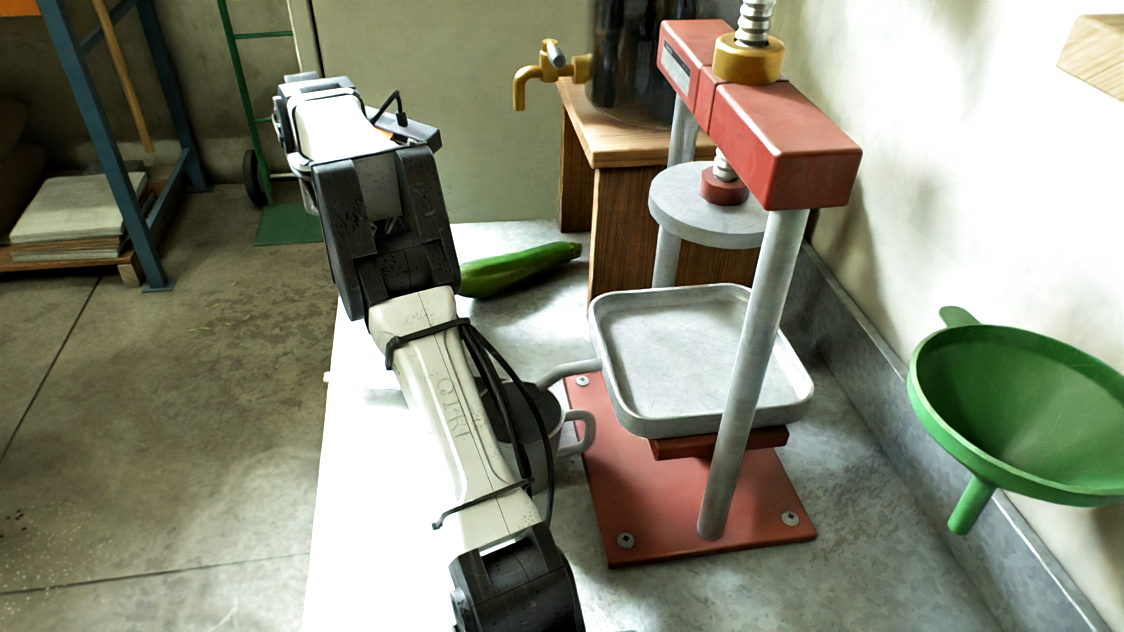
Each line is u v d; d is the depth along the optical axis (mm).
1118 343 515
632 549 664
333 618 617
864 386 809
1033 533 599
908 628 626
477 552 492
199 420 1912
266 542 1635
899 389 745
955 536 678
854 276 842
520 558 503
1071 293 550
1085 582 559
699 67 535
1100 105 514
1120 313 512
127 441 1850
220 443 1854
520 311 950
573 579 515
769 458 753
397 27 1144
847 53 819
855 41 802
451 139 1273
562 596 497
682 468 739
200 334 2178
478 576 485
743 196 568
